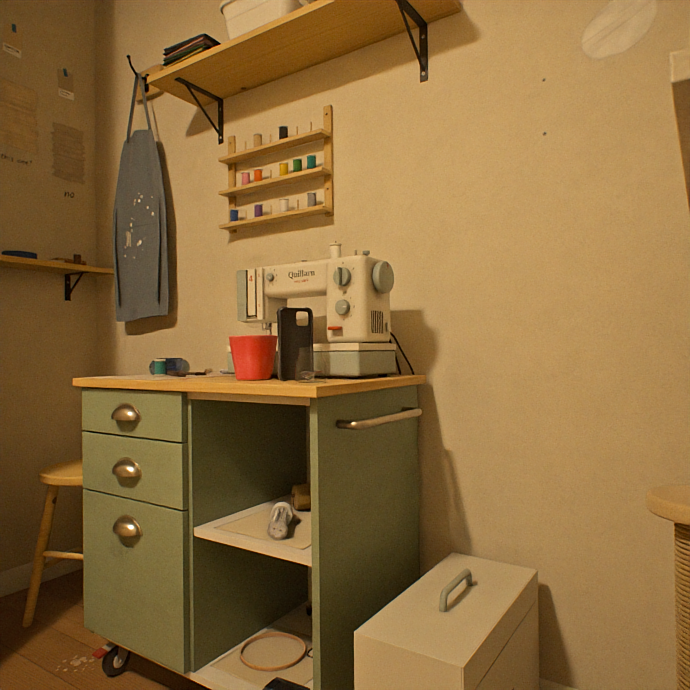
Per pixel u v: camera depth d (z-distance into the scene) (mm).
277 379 1218
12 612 1755
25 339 1950
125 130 2076
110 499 1333
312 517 1017
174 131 1921
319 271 1273
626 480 1139
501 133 1282
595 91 1170
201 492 1220
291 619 1429
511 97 1269
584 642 1184
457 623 965
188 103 1881
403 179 1424
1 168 1891
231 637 1290
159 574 1231
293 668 1207
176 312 1916
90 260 2160
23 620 1665
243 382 1116
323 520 1021
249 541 1110
